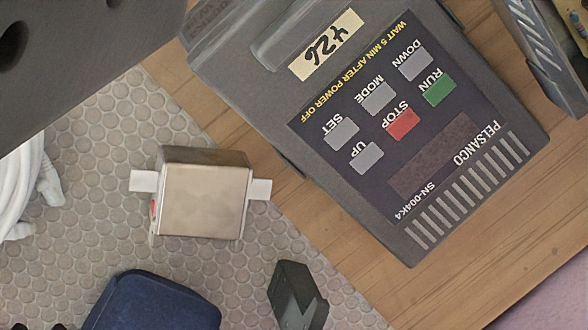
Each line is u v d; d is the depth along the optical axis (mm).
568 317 716
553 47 569
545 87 664
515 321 746
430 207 674
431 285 720
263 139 659
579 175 713
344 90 615
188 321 632
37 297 666
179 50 629
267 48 573
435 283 720
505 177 683
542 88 675
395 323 725
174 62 631
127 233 663
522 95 683
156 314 624
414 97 632
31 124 53
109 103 631
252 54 587
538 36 582
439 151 655
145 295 624
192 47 593
